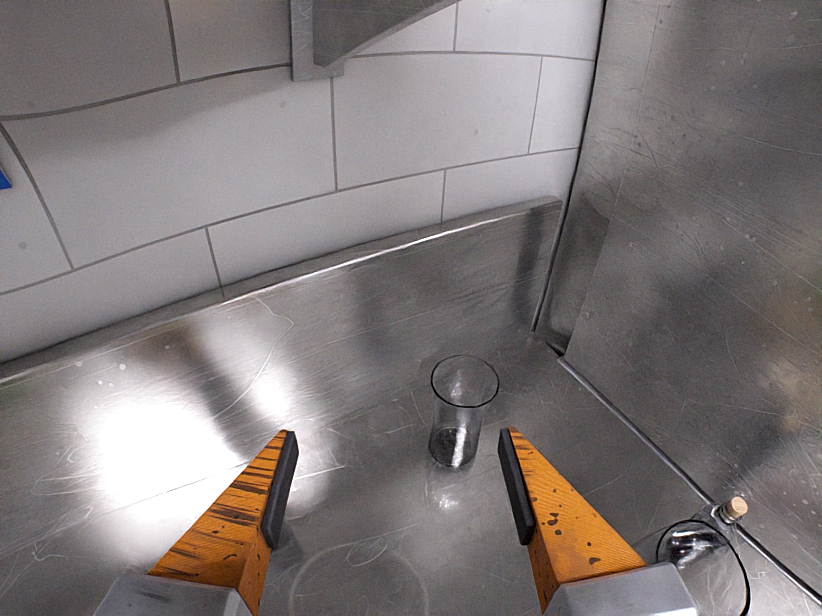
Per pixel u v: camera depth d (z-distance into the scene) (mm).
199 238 279
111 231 237
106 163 213
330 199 321
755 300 290
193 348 300
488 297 467
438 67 301
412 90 302
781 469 295
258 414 377
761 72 231
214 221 278
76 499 305
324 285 337
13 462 253
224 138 250
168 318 277
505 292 480
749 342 304
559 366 531
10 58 162
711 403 353
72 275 234
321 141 289
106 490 320
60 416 257
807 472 277
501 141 379
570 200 472
